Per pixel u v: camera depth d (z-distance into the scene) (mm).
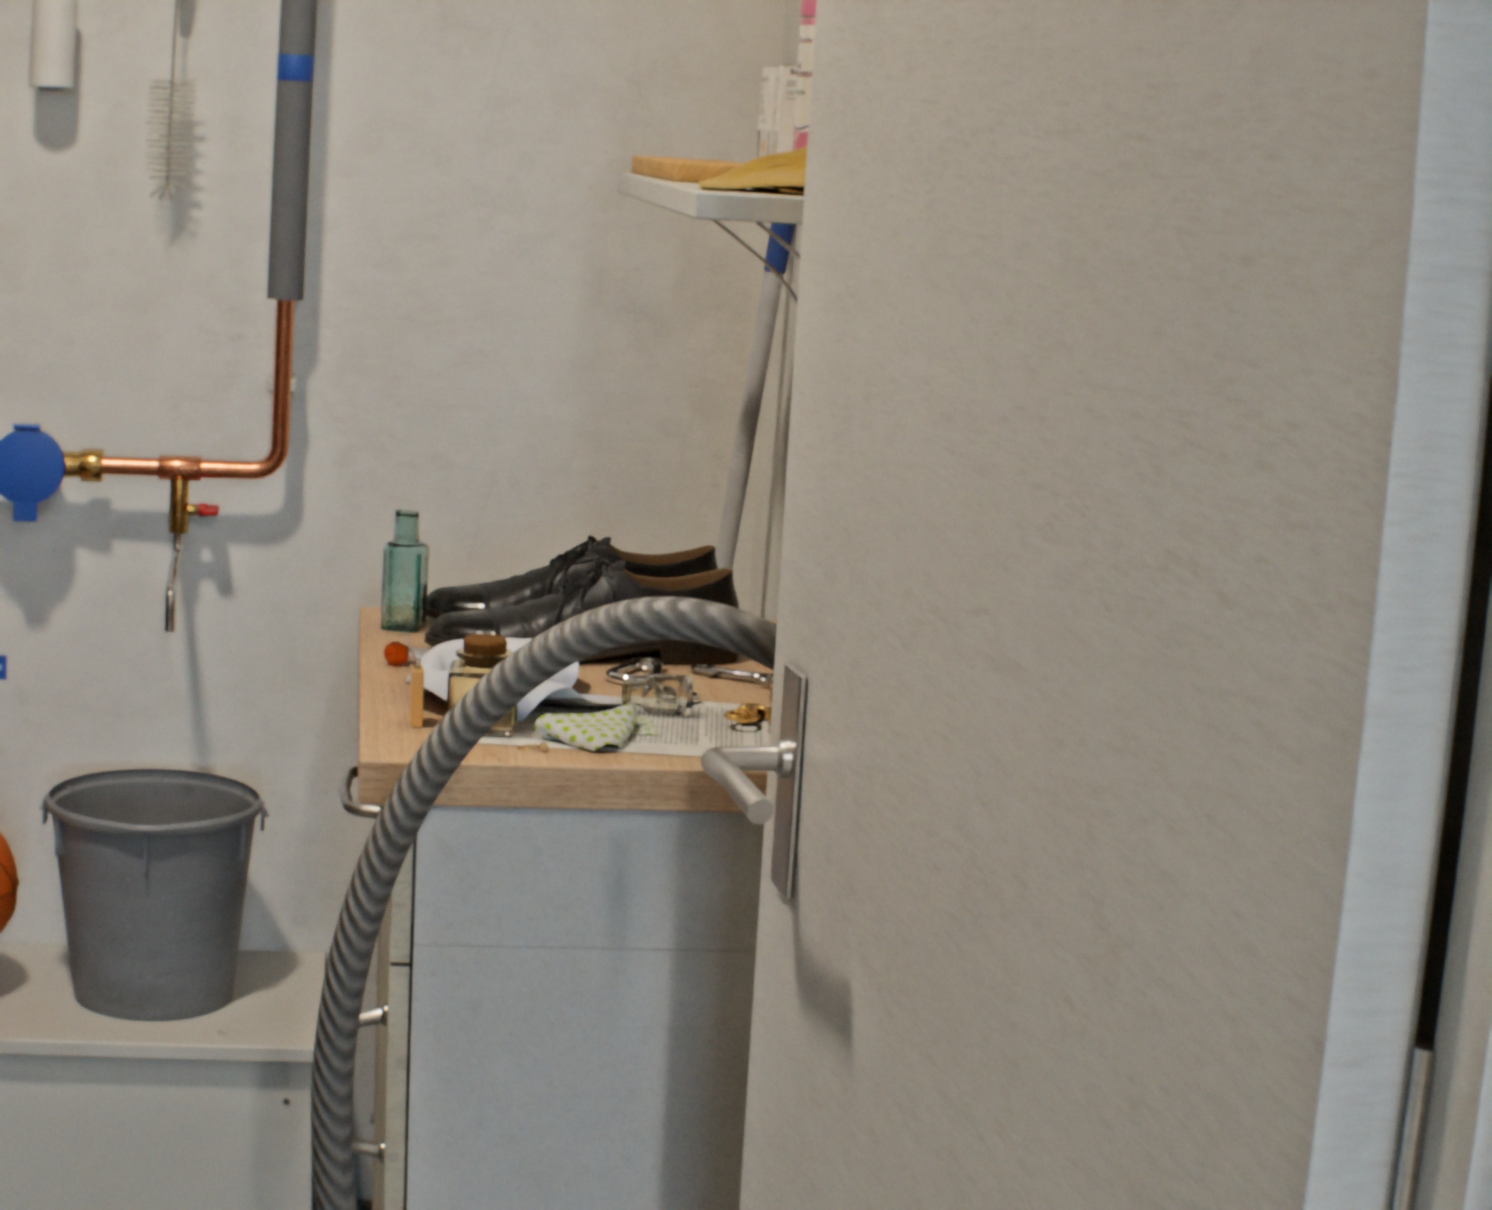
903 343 1489
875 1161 1518
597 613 1914
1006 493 1323
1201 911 1087
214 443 3041
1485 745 947
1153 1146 1129
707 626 1920
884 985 1507
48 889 3113
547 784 2137
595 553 2683
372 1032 3207
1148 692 1145
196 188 2982
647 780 2149
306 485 3067
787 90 2537
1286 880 1010
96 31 2930
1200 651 1092
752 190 2219
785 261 2918
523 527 3115
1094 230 1210
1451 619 952
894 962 1490
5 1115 2825
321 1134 1953
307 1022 2926
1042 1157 1258
